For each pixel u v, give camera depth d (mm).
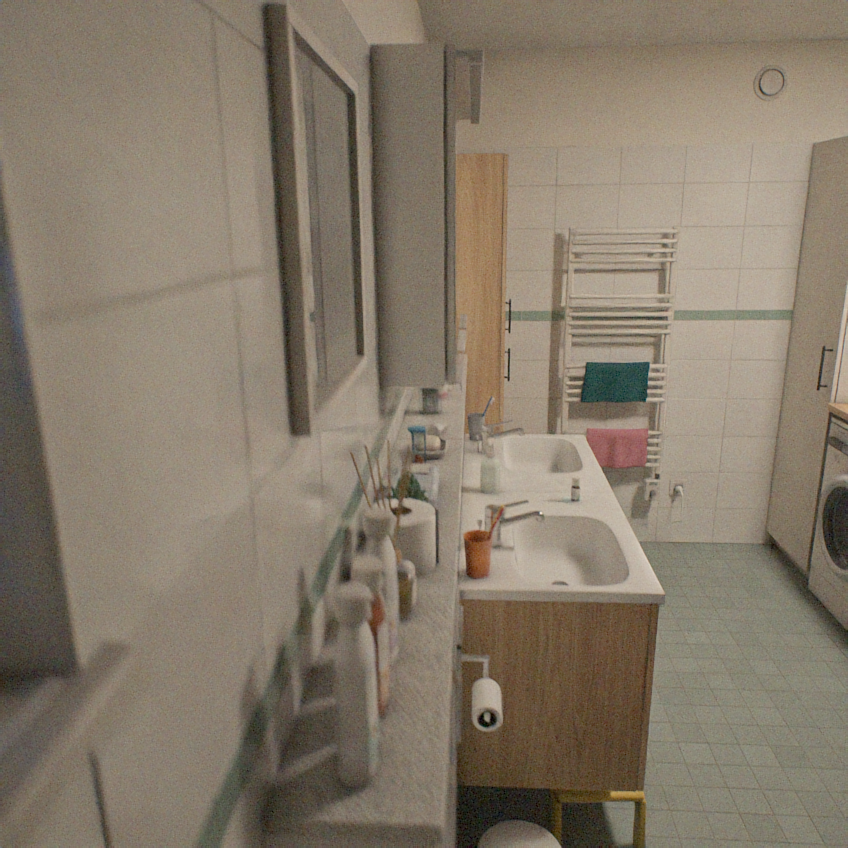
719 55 3299
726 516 3885
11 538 358
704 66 3315
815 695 2672
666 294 3508
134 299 439
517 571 1796
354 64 1226
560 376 3741
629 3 2658
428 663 947
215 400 575
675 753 2391
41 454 346
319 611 973
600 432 3702
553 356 3716
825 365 3233
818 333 3301
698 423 3758
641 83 3352
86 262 382
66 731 332
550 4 2657
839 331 3111
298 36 763
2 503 354
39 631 372
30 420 342
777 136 3373
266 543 720
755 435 3755
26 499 352
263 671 713
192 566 531
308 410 812
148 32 453
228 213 604
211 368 566
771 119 3356
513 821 1786
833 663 2861
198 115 536
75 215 371
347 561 1189
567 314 3571
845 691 2692
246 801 661
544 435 2922
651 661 1735
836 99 3315
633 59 3327
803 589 3431
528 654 1751
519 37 3132
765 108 3345
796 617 3193
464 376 2688
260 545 700
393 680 913
